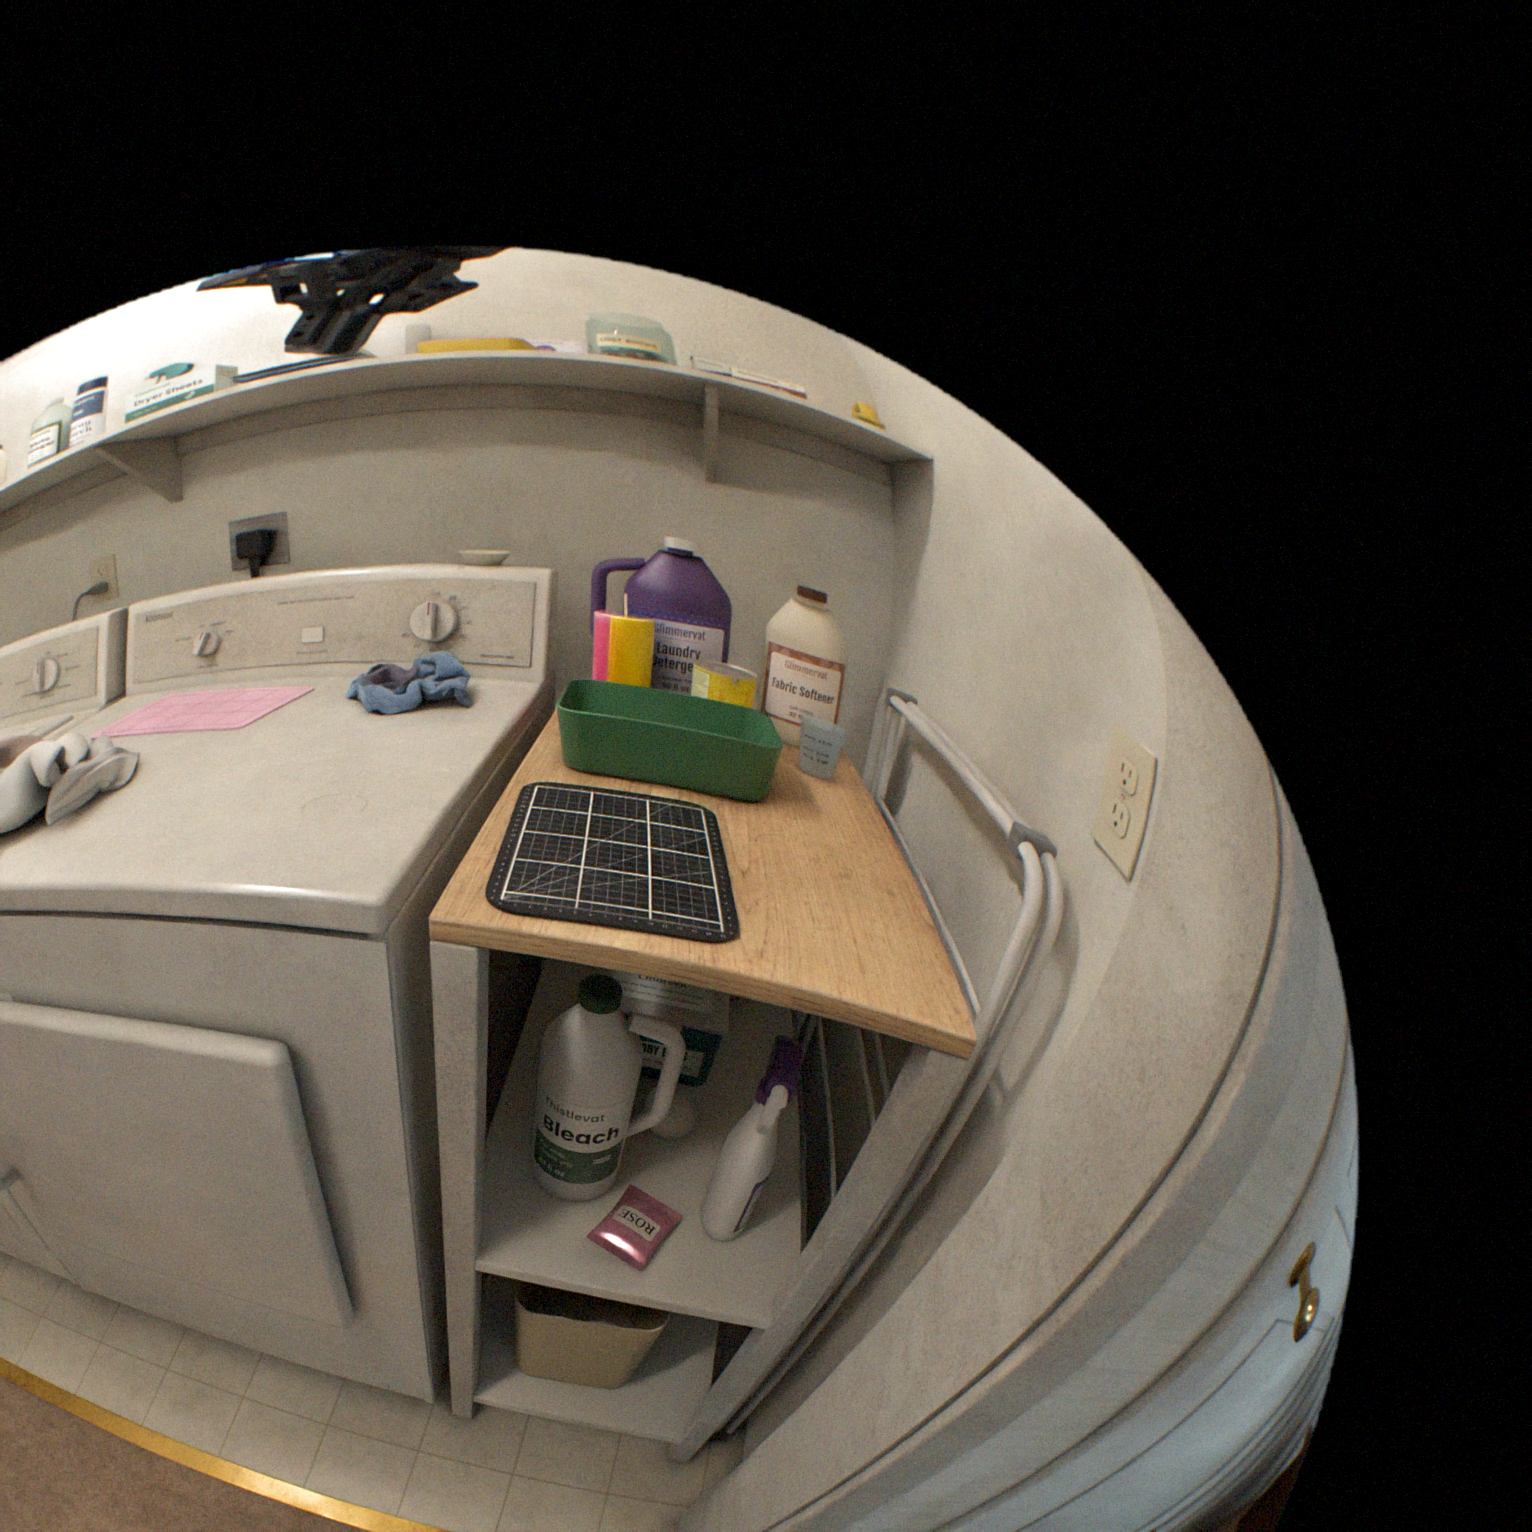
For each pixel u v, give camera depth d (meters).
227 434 0.681
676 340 0.365
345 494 0.808
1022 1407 0.334
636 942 0.467
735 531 0.714
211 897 0.508
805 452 0.512
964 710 0.541
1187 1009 0.172
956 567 0.426
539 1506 1.074
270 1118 0.645
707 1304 0.754
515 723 0.737
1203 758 0.097
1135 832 0.259
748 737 0.681
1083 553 0.126
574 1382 1.095
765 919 0.491
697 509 0.703
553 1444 1.141
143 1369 1.226
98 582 0.972
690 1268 0.783
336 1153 0.709
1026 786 0.431
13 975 0.642
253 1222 0.796
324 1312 0.918
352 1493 1.094
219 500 0.825
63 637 0.886
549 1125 0.770
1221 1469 0.389
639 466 0.665
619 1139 0.778
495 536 0.840
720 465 0.614
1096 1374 0.310
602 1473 1.105
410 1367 1.055
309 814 0.571
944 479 0.308
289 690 0.852
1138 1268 0.221
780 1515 0.616
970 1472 0.452
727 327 0.263
